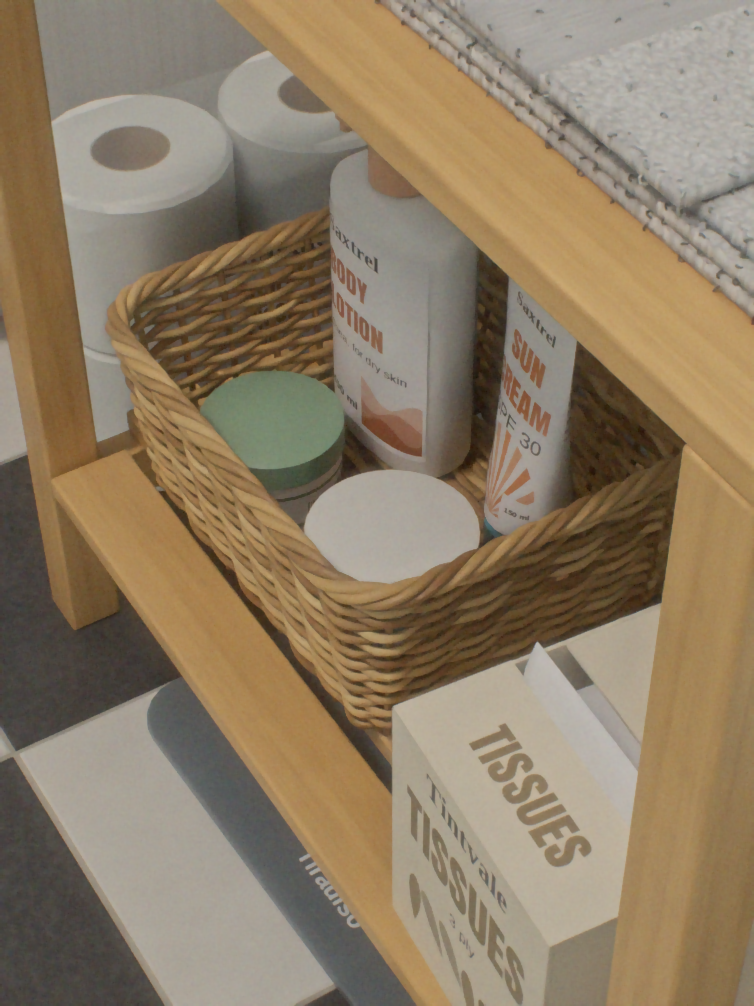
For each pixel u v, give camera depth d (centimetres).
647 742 52.4
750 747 50.1
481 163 50.9
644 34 51.3
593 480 93.8
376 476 88.8
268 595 88.3
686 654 48.7
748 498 43.6
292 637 88.3
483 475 97.6
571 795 69.0
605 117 48.7
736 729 49.1
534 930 65.4
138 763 100.4
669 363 45.3
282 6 56.3
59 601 106.9
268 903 94.4
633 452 90.5
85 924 93.6
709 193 46.9
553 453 85.8
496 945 69.7
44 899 94.6
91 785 99.4
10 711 102.8
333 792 84.7
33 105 84.7
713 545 45.7
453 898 72.6
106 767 100.2
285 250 95.4
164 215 100.7
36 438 97.7
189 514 94.0
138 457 101.8
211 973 91.7
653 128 48.3
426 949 78.1
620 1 52.4
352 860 82.2
